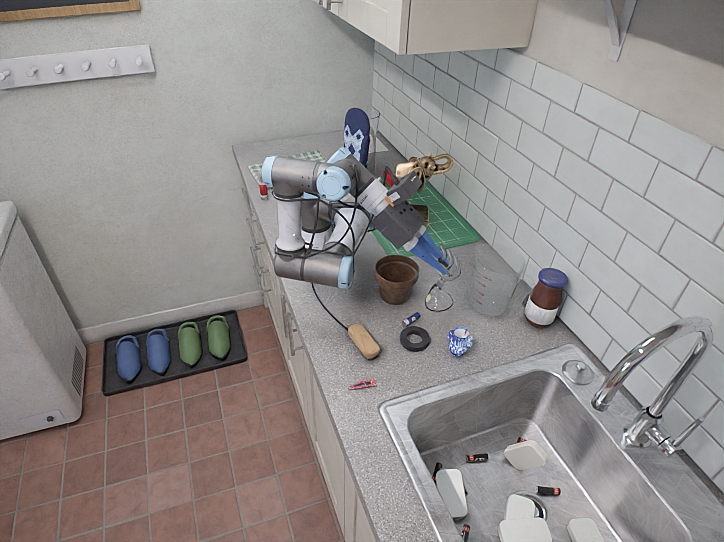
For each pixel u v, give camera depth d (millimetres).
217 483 1736
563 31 961
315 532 1610
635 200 876
